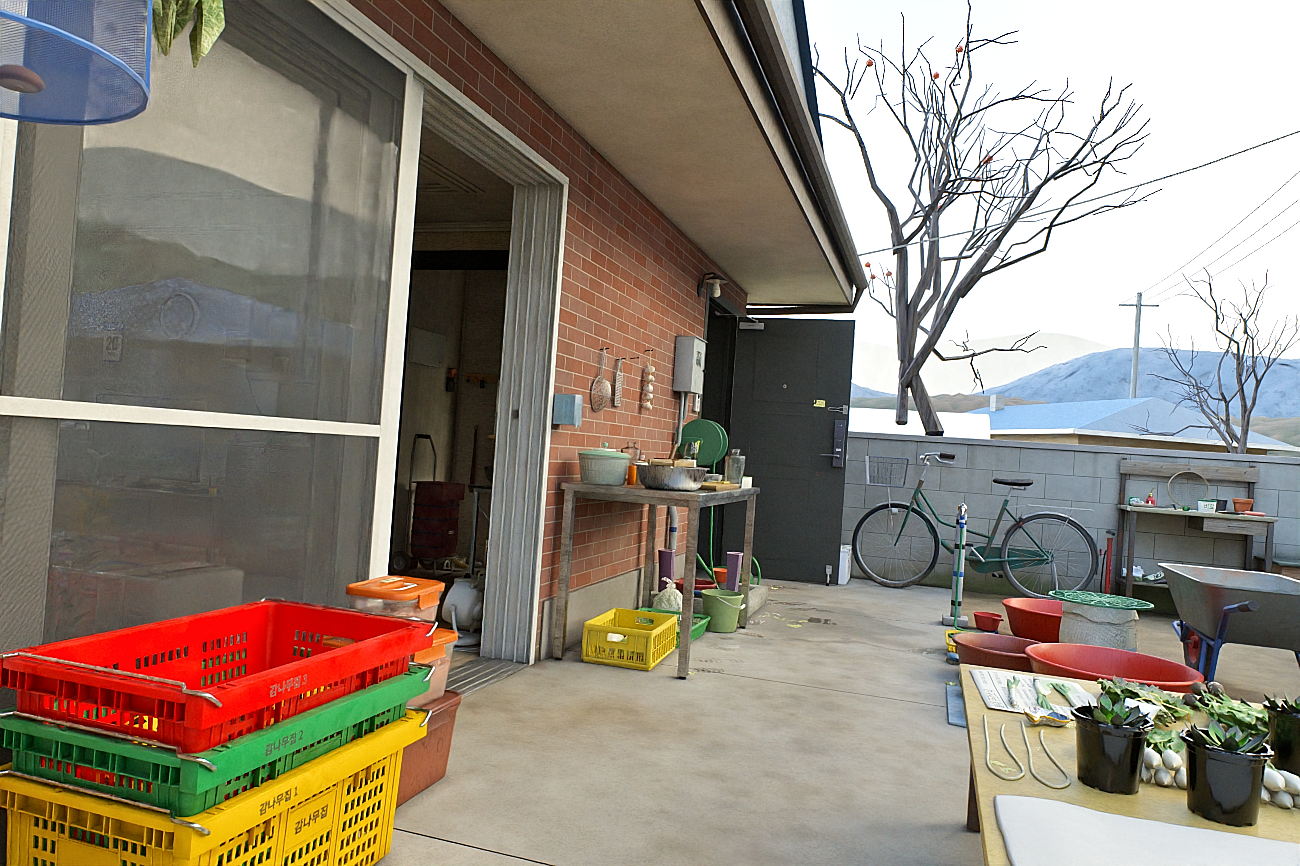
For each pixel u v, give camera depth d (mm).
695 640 4409
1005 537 6573
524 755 2634
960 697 3616
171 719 1367
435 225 5550
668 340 5291
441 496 5763
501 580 3767
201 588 2200
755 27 3019
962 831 2303
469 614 3950
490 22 2866
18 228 1607
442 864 1931
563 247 3757
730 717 3159
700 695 3418
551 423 3751
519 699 3198
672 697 3363
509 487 3772
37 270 1621
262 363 2146
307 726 1578
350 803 1777
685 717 3122
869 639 4741
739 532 6904
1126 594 6203
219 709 1375
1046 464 6809
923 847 2189
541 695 3268
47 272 1639
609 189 4223
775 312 7608
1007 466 6895
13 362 1569
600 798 2353
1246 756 1364
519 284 3776
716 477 4792
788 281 6718
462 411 6491
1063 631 4347
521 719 2971
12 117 985
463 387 6496
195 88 2019
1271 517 6334
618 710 3149
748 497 4688
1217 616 3507
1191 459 6505
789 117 3800
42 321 1614
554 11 2763
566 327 3839
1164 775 1539
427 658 2273
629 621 4205
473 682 3366
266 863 1556
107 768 1406
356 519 2537
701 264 5900
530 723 2936
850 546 7123
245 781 1488
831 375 6750
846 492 7271
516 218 3810
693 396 5913
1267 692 4173
